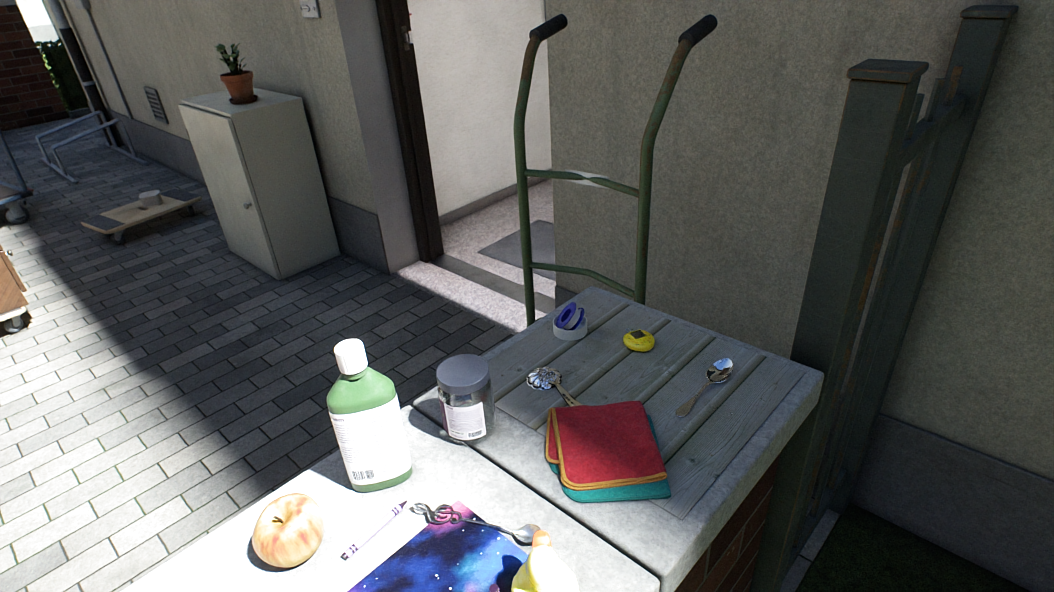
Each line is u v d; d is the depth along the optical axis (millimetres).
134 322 2738
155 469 1925
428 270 2976
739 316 1639
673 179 1602
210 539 677
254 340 2537
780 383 833
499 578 606
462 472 736
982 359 1263
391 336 2489
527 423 800
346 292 2840
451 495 706
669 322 981
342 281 2938
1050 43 993
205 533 1694
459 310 2628
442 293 2769
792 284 1490
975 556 1446
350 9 2387
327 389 2215
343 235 3121
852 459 1501
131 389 2301
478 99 3339
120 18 4152
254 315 2716
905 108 690
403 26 2522
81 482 1899
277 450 1959
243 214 2939
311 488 731
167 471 1913
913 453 1444
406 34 2546
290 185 2873
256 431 2045
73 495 1854
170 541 1679
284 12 2622
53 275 3229
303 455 1931
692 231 1629
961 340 1276
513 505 687
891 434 1463
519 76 3508
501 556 627
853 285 797
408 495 711
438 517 673
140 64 4270
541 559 541
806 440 950
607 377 871
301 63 2704
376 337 2491
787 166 1376
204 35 3305
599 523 658
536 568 539
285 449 1960
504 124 3546
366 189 2774
